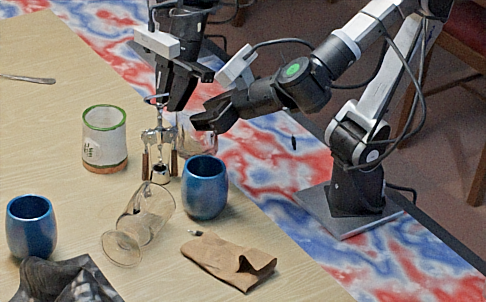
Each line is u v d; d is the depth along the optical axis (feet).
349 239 5.921
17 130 6.618
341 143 5.847
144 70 7.313
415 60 5.689
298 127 6.827
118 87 7.097
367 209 6.062
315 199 6.139
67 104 6.893
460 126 11.489
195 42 5.803
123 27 7.803
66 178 6.235
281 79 5.369
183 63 5.836
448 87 11.032
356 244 5.888
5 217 5.481
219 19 13.223
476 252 9.748
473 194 10.256
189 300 5.436
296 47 12.738
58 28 7.722
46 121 6.717
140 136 6.634
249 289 5.520
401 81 5.714
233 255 5.708
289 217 6.055
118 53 7.486
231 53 12.542
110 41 7.621
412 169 10.780
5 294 5.402
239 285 5.494
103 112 6.338
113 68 7.313
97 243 5.767
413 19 5.673
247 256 5.528
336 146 5.894
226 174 5.870
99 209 6.012
